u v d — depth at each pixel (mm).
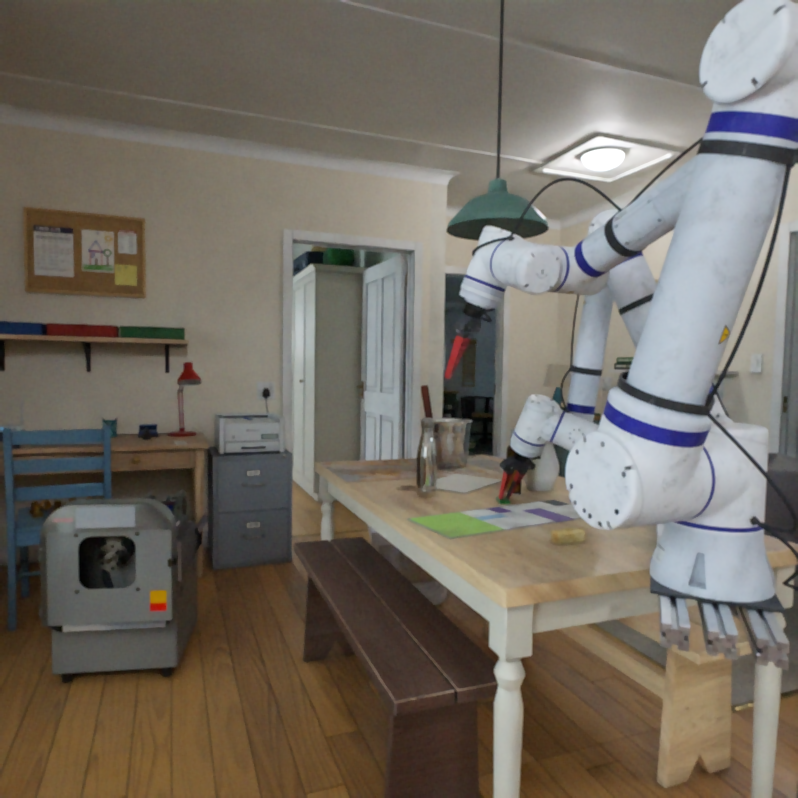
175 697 2114
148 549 2129
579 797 1649
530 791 1670
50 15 2427
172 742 1862
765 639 856
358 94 3085
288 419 4004
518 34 2511
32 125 3386
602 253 1196
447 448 2505
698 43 2558
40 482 3510
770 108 735
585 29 2467
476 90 3021
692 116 3287
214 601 2980
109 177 3546
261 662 2373
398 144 3765
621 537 1515
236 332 3862
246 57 2733
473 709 1502
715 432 993
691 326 838
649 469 896
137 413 3678
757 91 724
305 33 2529
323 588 1969
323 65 2794
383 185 4162
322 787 1672
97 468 2730
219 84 2999
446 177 4308
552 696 2158
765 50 704
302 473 5598
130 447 3113
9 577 2619
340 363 5198
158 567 2138
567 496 2000
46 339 3225
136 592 2132
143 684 2196
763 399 3727
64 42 2629
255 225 3866
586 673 2327
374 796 1640
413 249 4256
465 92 3044
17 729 1915
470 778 1511
